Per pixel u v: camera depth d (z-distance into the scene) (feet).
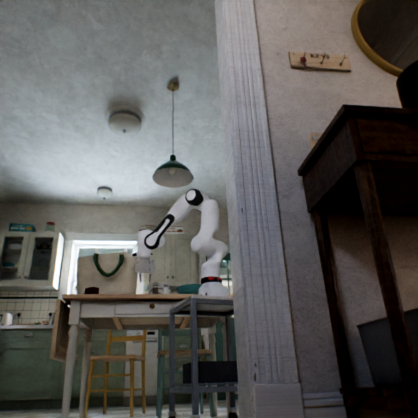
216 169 16.550
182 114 13.098
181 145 14.801
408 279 3.812
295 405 3.134
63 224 18.750
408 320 2.685
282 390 3.168
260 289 3.513
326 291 3.475
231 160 4.211
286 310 3.457
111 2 9.192
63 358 8.078
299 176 4.136
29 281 16.457
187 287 8.571
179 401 14.732
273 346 3.324
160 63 10.987
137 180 17.225
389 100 4.752
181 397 14.796
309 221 3.932
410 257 3.913
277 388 3.169
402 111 3.143
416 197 3.612
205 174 16.918
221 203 19.712
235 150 4.094
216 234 19.555
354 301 3.649
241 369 3.534
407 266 3.868
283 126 4.381
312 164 3.782
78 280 8.324
